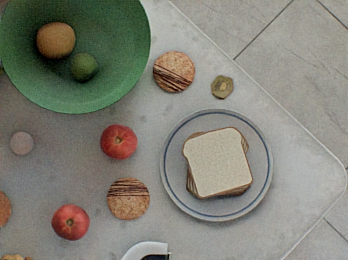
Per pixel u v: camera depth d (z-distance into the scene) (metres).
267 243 1.643
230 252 1.639
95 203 1.645
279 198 1.653
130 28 1.650
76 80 1.667
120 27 1.663
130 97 1.670
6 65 1.589
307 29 2.421
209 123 1.658
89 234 1.638
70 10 1.676
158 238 1.640
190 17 2.418
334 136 2.387
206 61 1.682
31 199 1.644
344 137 2.387
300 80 2.403
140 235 1.640
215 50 1.685
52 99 1.620
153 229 1.642
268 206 1.651
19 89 1.579
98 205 1.645
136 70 1.611
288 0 2.430
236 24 2.419
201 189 1.600
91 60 1.633
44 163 1.652
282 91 2.399
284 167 1.660
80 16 1.682
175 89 1.663
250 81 1.679
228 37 2.414
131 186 1.638
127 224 1.642
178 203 1.631
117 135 1.607
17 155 1.653
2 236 1.635
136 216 1.635
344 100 2.399
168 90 1.666
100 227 1.640
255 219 1.648
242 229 1.645
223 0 2.426
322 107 2.396
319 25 2.423
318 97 2.399
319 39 2.418
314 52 2.413
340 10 2.429
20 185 1.647
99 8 1.669
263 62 2.407
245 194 1.643
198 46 1.685
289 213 1.650
